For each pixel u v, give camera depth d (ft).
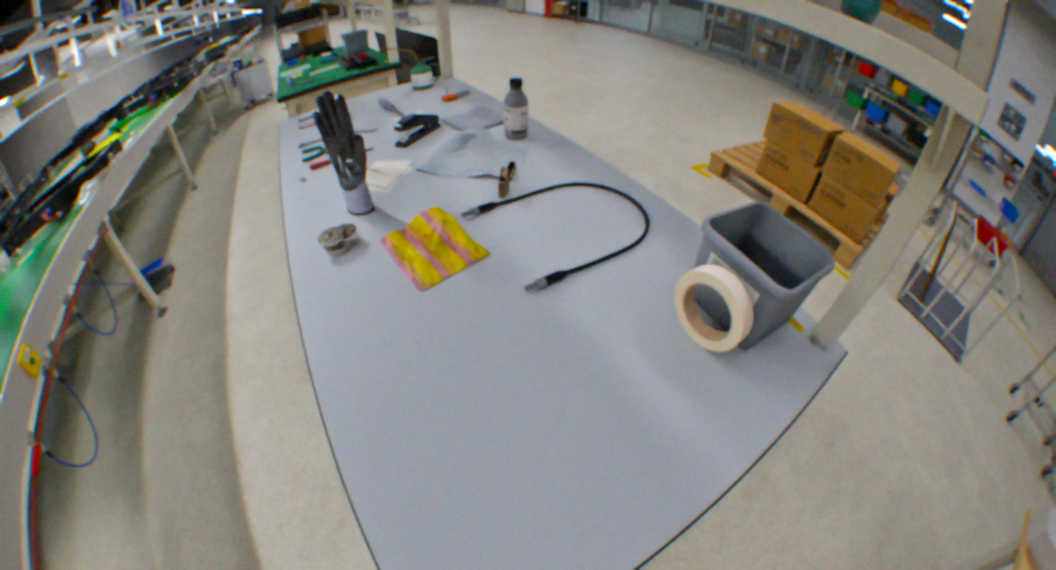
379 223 2.201
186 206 7.367
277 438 3.764
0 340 1.241
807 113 5.949
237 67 11.099
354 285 1.849
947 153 0.786
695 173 7.983
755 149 8.173
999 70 5.131
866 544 2.860
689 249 2.086
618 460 1.296
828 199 5.971
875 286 1.275
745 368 1.554
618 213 2.294
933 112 6.606
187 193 7.858
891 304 5.428
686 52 19.249
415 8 40.456
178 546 2.646
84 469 2.816
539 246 2.062
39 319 1.706
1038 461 2.659
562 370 1.549
